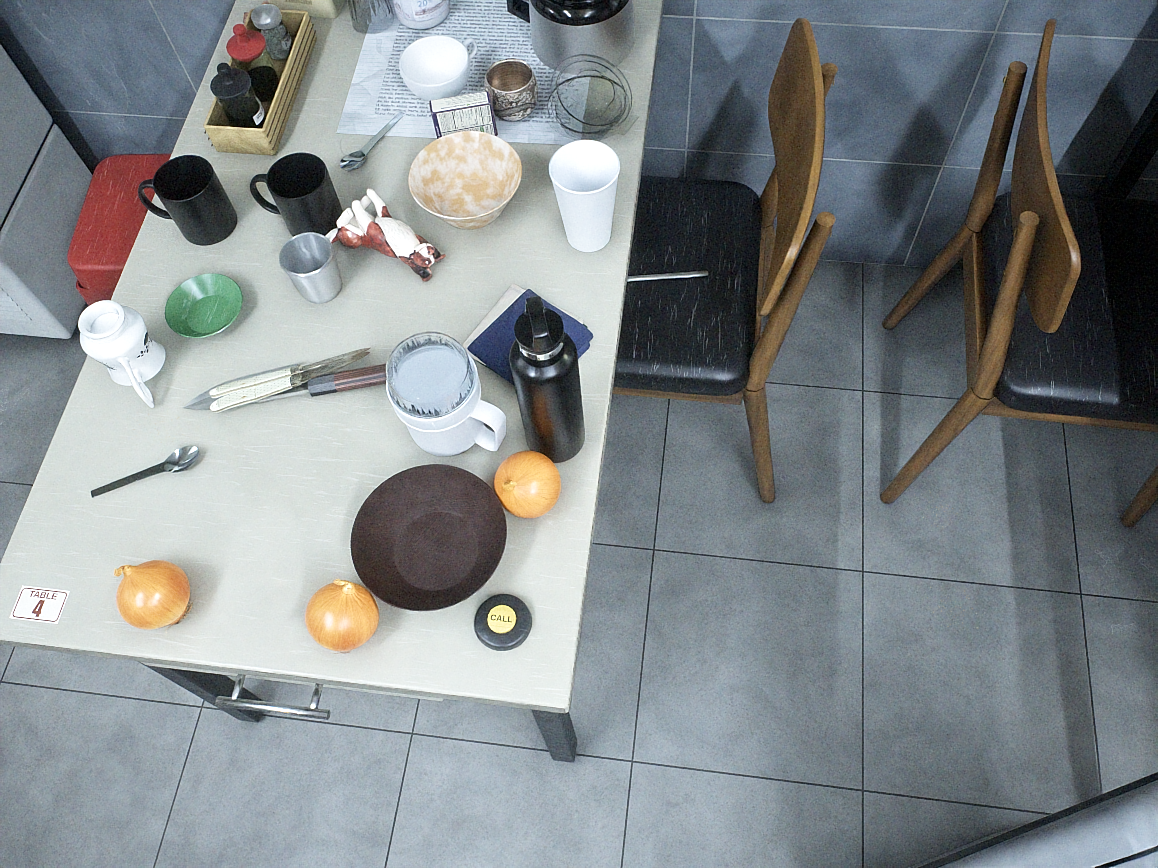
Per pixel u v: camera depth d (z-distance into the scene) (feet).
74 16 6.196
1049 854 3.118
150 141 7.152
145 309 4.442
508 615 3.644
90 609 3.798
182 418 4.171
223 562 3.861
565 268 4.435
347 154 4.814
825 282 7.265
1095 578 6.145
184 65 6.445
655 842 5.567
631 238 4.522
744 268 5.539
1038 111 4.461
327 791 5.779
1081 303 5.308
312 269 4.460
